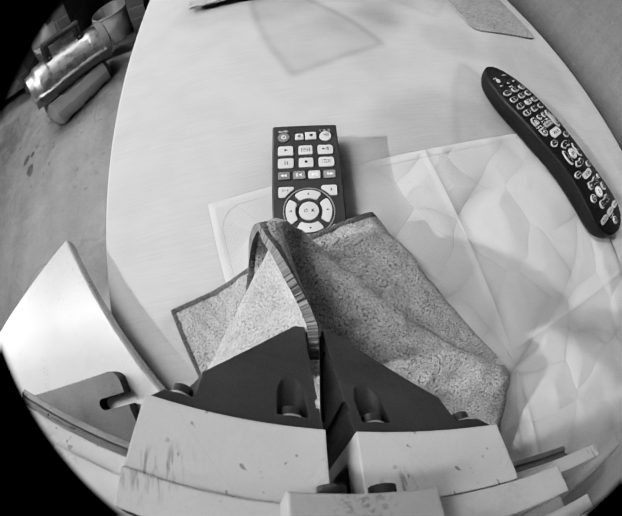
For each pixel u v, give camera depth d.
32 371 0.141
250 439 0.057
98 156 1.075
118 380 0.152
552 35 0.400
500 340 0.223
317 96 0.283
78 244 0.937
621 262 0.268
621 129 0.338
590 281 0.253
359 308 0.179
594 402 0.209
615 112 0.339
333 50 0.311
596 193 0.260
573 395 0.211
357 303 0.180
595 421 0.202
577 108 0.347
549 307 0.238
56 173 1.017
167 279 0.209
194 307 0.201
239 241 0.226
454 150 0.280
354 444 0.066
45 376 0.144
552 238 0.262
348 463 0.066
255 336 0.142
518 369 0.216
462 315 0.227
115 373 0.154
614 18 0.269
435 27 0.356
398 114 0.287
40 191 0.973
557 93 0.349
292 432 0.062
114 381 0.151
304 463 0.056
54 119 1.033
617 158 0.328
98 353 0.163
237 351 0.140
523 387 0.211
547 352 0.223
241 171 0.246
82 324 0.168
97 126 1.126
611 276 0.259
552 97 0.343
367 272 0.205
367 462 0.060
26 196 0.950
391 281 0.207
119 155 0.237
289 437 0.061
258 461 0.053
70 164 1.042
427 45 0.336
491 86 0.293
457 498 0.052
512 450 0.191
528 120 0.278
